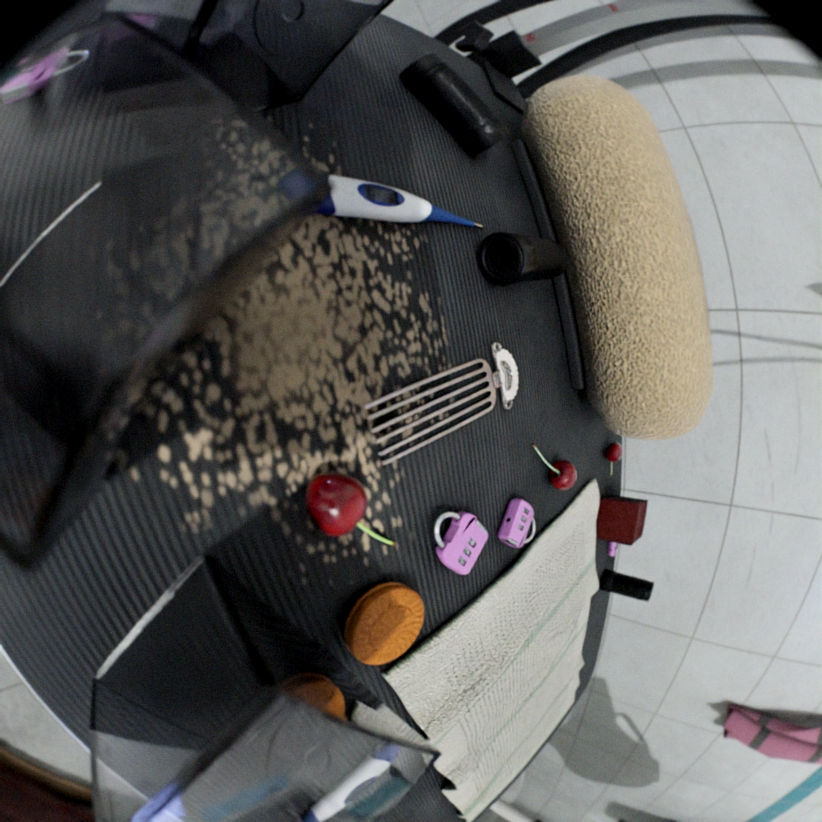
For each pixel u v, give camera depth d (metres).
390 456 0.157
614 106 0.122
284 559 0.126
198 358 0.097
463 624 0.202
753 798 0.258
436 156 0.153
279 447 0.121
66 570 0.069
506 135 0.147
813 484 0.255
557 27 0.106
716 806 0.356
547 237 0.230
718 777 0.378
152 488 0.091
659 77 0.175
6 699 0.230
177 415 0.095
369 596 0.146
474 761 0.240
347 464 0.142
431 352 0.167
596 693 0.684
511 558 0.240
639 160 0.139
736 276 0.275
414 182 0.146
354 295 0.134
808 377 0.234
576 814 0.855
